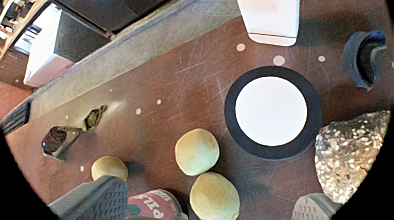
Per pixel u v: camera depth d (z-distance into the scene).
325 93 0.183
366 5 0.190
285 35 0.200
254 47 0.241
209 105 0.240
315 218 0.060
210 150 0.182
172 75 0.287
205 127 0.231
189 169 0.184
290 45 0.220
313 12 0.220
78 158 0.319
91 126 0.330
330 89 0.182
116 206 0.077
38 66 1.138
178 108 0.260
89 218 0.055
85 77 0.447
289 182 0.168
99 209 0.063
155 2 1.993
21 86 2.819
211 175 0.180
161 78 0.296
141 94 0.303
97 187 0.069
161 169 0.237
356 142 0.132
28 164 0.409
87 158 0.308
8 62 2.214
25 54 2.197
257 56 0.234
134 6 1.978
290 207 0.159
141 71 0.323
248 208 0.175
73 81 0.470
